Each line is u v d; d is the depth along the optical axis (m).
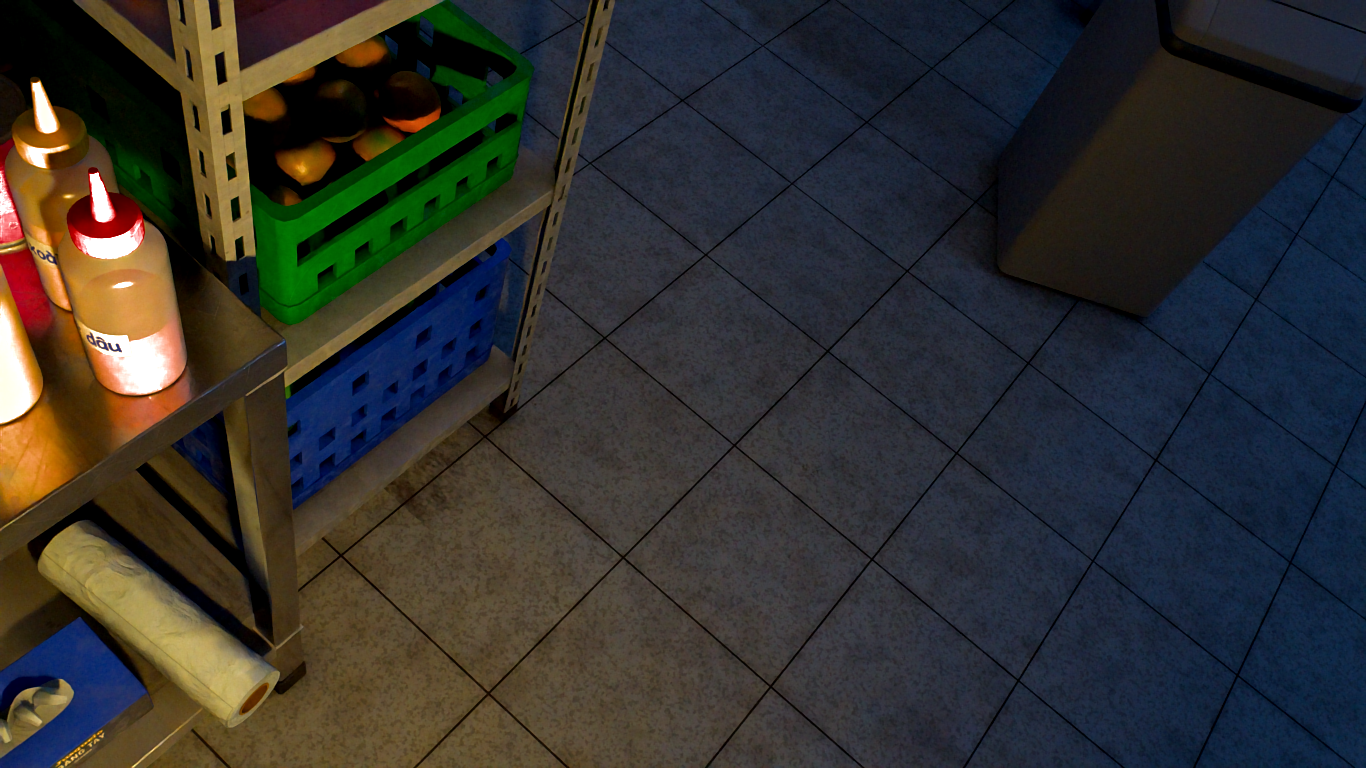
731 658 1.729
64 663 1.276
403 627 1.630
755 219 2.262
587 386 1.940
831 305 2.184
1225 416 2.284
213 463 1.477
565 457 1.852
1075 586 1.962
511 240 2.076
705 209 2.243
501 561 1.723
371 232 1.211
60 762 1.231
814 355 2.104
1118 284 2.302
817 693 1.732
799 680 1.737
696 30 2.546
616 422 1.914
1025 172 2.336
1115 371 2.277
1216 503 2.149
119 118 1.154
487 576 1.704
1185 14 1.829
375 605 1.637
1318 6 1.821
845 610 1.824
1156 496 2.121
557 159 1.418
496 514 1.764
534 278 1.554
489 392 1.731
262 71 0.845
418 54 1.382
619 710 1.641
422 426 1.670
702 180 2.286
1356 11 1.825
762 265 2.198
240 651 1.319
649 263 2.128
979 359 2.203
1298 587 2.085
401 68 1.413
